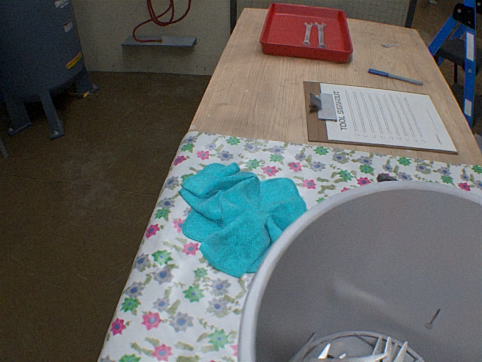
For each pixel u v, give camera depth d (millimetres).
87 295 1503
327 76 911
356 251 340
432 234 325
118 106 2498
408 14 2146
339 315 415
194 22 2495
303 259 295
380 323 429
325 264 330
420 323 396
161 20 2510
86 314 1440
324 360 415
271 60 964
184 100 2540
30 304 1448
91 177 2008
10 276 1538
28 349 1300
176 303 483
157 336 448
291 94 846
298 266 294
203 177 644
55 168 2058
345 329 443
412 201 306
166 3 2412
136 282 500
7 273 1548
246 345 205
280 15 1205
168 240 551
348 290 383
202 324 465
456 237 316
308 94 842
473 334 335
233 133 740
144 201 1891
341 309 407
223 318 472
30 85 2019
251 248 523
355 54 1012
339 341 443
